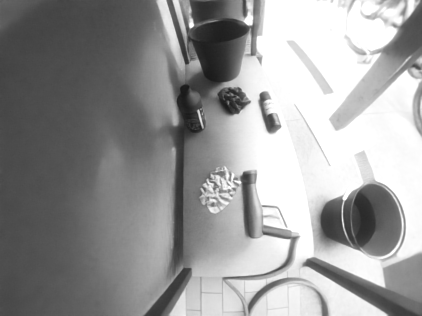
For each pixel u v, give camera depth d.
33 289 0.075
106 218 0.216
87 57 0.201
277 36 1.240
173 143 0.660
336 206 0.446
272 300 0.429
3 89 0.084
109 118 0.260
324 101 0.795
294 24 1.334
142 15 0.409
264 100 0.600
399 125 0.574
